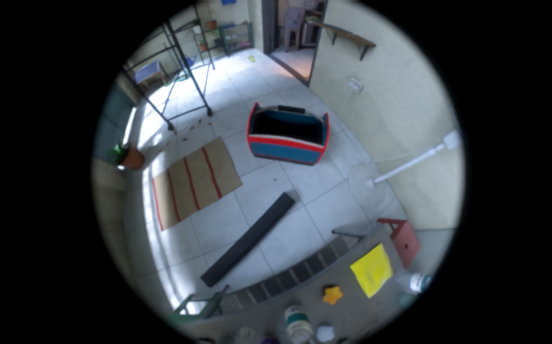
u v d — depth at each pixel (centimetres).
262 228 69.5
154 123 112.4
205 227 75.9
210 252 69.8
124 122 102.8
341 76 86.6
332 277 31.2
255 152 86.6
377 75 59.9
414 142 57.7
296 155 81.6
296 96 125.6
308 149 73.3
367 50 54.7
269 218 71.7
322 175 92.2
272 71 147.6
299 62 163.5
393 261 31.6
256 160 95.3
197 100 124.0
